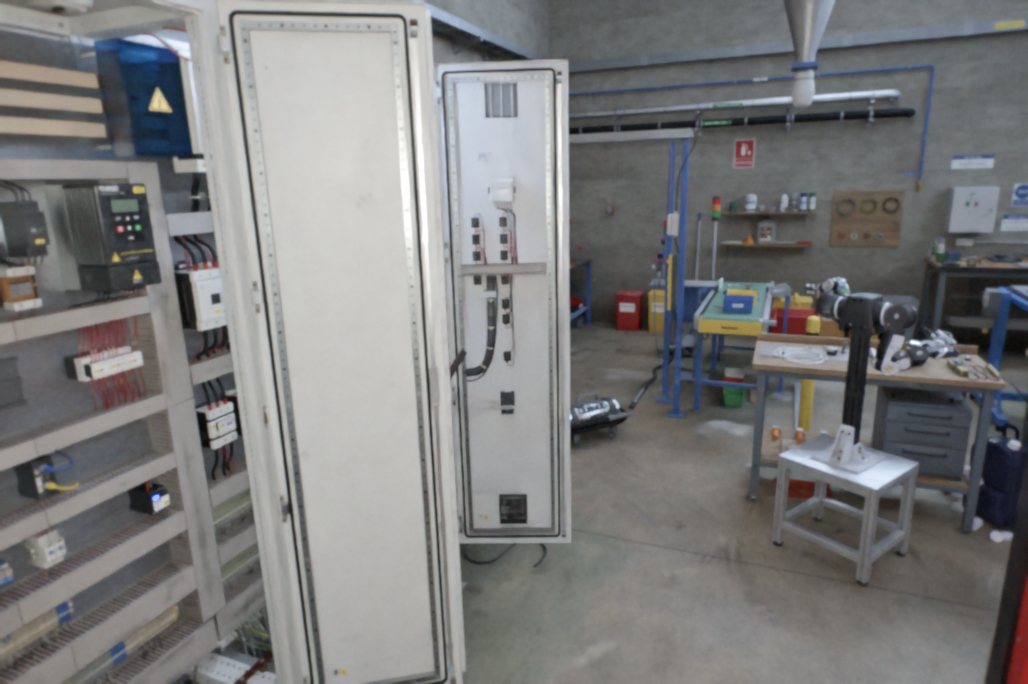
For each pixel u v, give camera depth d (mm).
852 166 6596
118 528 1837
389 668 1982
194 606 2022
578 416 4303
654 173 7373
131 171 1694
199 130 1796
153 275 1680
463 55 5601
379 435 1801
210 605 2039
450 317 2612
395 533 1880
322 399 1744
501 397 2659
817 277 6967
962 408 3112
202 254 1871
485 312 2603
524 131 2427
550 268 2533
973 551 3035
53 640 1648
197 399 2058
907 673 2312
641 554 3085
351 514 1839
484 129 2430
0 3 1493
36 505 1593
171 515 1902
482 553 3130
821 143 6655
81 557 1704
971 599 2698
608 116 7234
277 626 1872
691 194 7270
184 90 1766
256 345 1706
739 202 7094
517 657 2442
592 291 7994
